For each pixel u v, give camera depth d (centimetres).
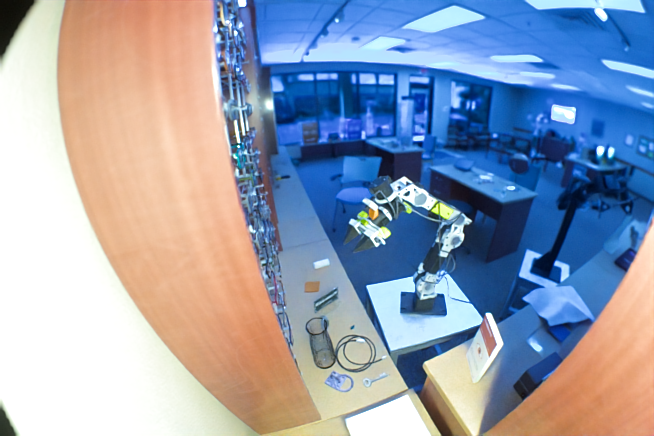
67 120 11.9
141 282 23.6
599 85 352.8
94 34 9.4
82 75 10.9
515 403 47.7
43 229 10.6
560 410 22.5
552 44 224.1
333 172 544.0
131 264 22.2
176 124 18.5
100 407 11.9
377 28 284.1
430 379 61.1
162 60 14.9
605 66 219.2
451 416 52.0
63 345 10.4
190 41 15.3
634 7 54.6
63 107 10.9
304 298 106.2
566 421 21.2
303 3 183.3
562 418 21.9
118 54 12.2
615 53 156.2
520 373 55.0
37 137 8.7
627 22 80.4
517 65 419.6
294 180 256.8
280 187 238.4
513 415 31.5
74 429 6.6
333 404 65.1
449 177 268.7
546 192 444.2
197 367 33.6
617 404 14.5
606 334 17.5
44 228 10.8
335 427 58.6
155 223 21.7
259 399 44.3
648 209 390.8
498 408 47.5
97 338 16.0
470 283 219.1
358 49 419.2
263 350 37.1
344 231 309.2
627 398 13.4
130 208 19.7
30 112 6.6
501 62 425.0
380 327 97.4
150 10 11.6
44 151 10.2
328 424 59.3
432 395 60.9
